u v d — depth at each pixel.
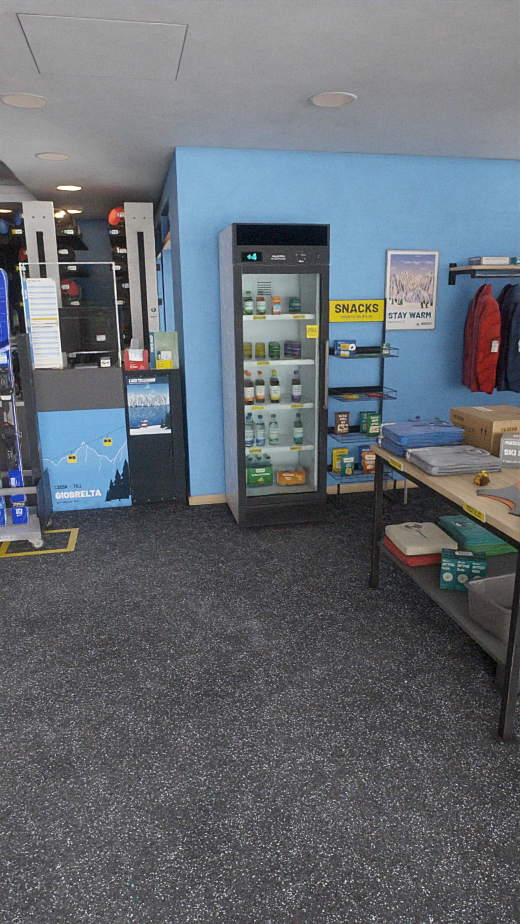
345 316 4.438
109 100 3.011
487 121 3.449
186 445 4.687
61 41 2.302
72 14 2.090
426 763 2.012
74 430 4.364
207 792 1.906
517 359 4.278
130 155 4.170
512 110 3.244
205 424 4.469
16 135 3.609
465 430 2.968
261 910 1.529
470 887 1.579
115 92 2.896
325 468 4.058
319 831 1.759
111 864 1.661
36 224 5.241
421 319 4.594
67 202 6.100
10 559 3.663
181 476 4.620
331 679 2.470
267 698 2.357
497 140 3.874
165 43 2.340
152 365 4.442
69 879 1.617
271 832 1.758
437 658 2.602
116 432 4.430
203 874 1.629
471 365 4.483
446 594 2.594
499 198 4.495
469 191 4.434
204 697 2.368
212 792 1.906
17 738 2.151
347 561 3.578
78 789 1.922
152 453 4.535
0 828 1.778
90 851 1.701
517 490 2.303
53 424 4.323
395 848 1.699
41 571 3.495
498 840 1.717
